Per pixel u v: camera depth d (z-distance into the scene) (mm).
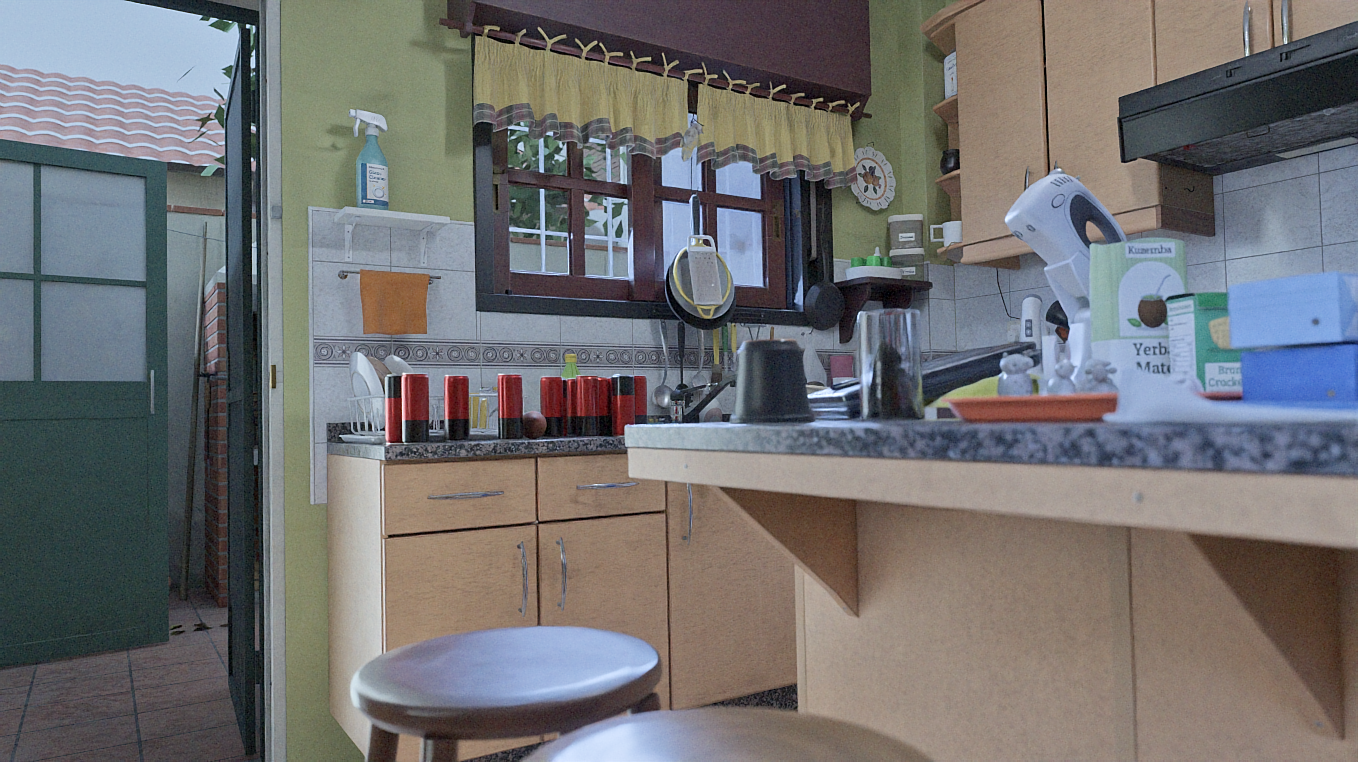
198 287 5088
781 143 3059
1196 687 851
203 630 3993
